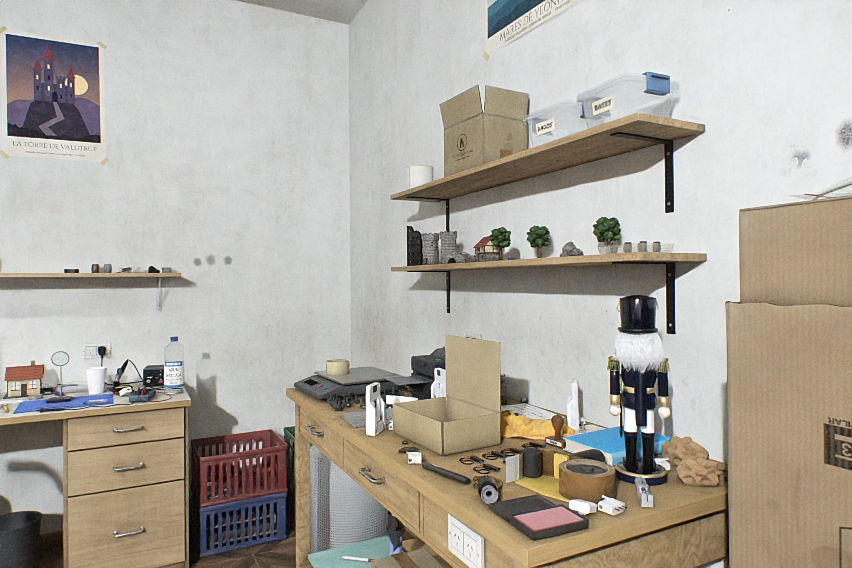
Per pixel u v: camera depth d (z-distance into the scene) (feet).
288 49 10.724
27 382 8.305
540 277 6.055
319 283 10.954
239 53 10.306
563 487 3.474
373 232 10.177
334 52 11.147
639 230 4.880
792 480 2.352
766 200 3.908
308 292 10.852
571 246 4.788
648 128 4.200
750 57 4.005
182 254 9.824
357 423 5.388
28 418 7.095
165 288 9.693
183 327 9.819
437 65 8.052
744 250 2.580
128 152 9.455
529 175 6.052
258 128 10.449
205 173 10.013
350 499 7.964
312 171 10.914
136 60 9.525
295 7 10.568
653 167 4.748
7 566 7.590
